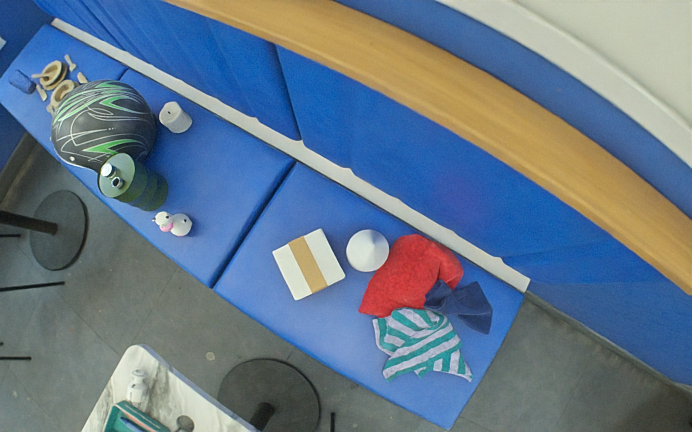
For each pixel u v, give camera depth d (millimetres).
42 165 1403
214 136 887
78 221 1301
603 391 1090
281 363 1159
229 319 1219
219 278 811
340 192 844
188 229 795
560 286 880
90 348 1188
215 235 824
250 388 1128
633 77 243
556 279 626
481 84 366
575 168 340
